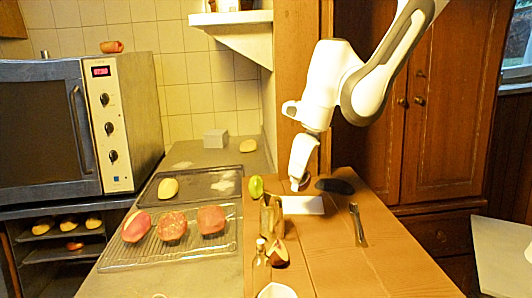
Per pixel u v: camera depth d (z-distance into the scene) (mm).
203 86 1953
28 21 1788
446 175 1621
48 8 1779
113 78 1310
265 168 1477
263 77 1739
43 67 1270
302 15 991
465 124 1564
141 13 1828
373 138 1539
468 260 1756
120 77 1321
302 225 835
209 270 837
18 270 1524
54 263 1777
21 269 1540
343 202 938
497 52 1491
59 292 1664
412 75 1489
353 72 670
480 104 1548
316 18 997
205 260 876
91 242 1664
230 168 1489
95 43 1842
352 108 659
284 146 1085
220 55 1919
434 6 626
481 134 1583
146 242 978
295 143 742
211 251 912
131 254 891
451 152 1593
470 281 1818
